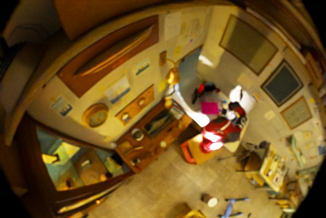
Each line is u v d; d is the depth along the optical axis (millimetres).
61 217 156
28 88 89
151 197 1457
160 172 1692
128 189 1512
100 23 150
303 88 400
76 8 92
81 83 428
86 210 703
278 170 845
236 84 1273
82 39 133
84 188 301
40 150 208
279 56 560
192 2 245
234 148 1171
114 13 154
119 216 1190
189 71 1457
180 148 1896
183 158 1809
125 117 968
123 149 1139
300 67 362
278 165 893
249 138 1590
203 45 1231
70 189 222
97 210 1182
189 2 239
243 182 1451
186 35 850
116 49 427
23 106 82
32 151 157
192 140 1388
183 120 1313
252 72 969
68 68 328
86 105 551
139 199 1426
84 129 647
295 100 556
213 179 1583
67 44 131
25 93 84
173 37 750
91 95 542
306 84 343
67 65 316
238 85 1254
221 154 1807
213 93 1554
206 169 1691
